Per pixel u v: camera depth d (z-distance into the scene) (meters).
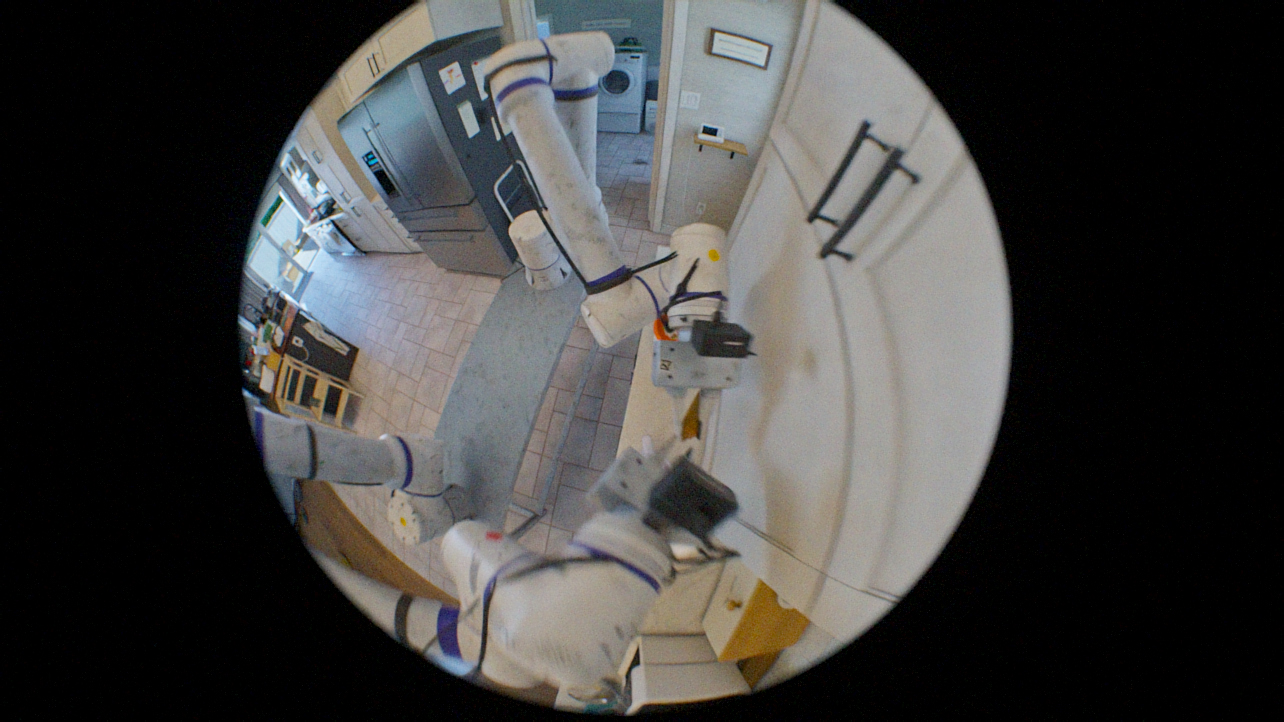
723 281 0.358
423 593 0.753
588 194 0.383
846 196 0.198
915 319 0.113
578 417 1.511
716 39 0.629
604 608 0.101
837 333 0.220
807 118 0.257
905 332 0.124
